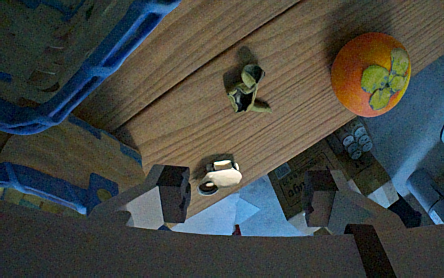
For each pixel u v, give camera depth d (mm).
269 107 264
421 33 261
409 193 2247
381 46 211
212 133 269
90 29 122
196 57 224
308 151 1302
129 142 252
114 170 194
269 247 62
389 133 1689
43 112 99
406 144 1811
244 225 1847
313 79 262
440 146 1973
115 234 62
